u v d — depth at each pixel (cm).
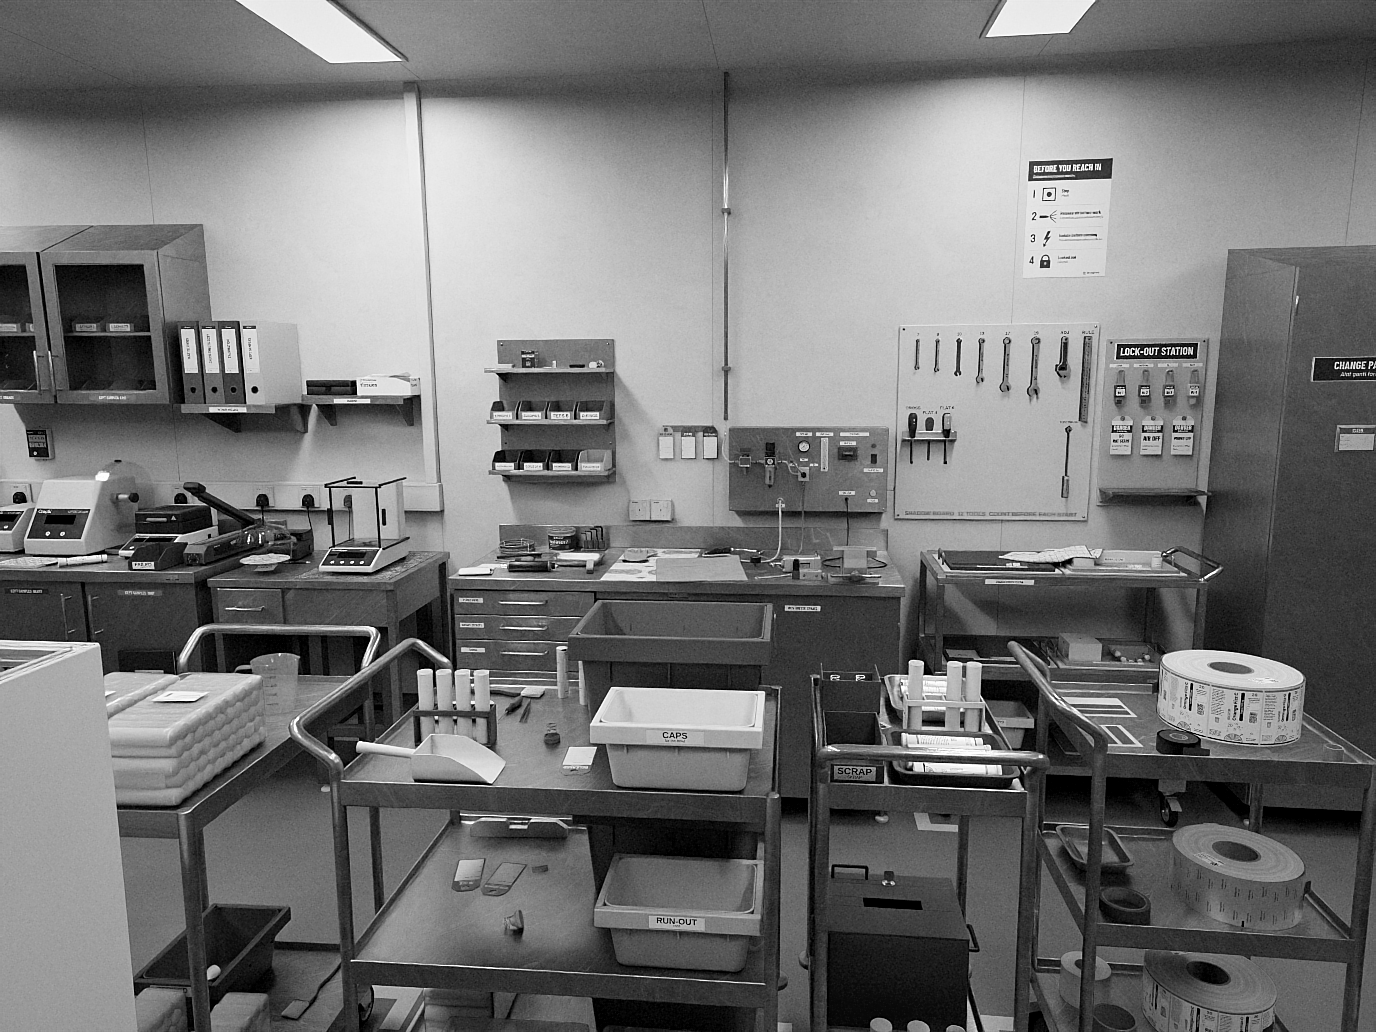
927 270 363.6
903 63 349.1
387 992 247.8
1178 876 196.5
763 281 370.5
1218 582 350.0
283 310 392.3
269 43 327.0
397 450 396.8
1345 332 300.5
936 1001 205.8
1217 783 368.5
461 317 385.1
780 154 362.5
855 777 170.1
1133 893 194.6
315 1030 209.8
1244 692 186.1
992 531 376.8
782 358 374.5
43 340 371.0
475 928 187.0
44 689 90.9
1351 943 180.0
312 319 391.6
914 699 191.9
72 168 391.9
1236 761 176.8
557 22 306.6
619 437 386.2
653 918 169.0
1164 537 370.4
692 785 167.4
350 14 297.7
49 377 373.2
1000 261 360.4
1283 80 341.3
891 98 355.3
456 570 402.6
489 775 174.5
